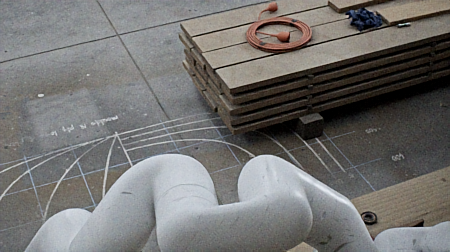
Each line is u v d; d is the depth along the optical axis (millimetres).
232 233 898
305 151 2980
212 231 896
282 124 3144
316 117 3017
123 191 986
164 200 947
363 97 3090
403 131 3040
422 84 3321
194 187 952
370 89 3107
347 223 993
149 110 3300
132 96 3403
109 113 3301
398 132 3037
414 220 1492
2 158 3077
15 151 3112
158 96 3388
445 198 1539
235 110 2891
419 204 1531
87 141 3138
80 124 3246
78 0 4282
